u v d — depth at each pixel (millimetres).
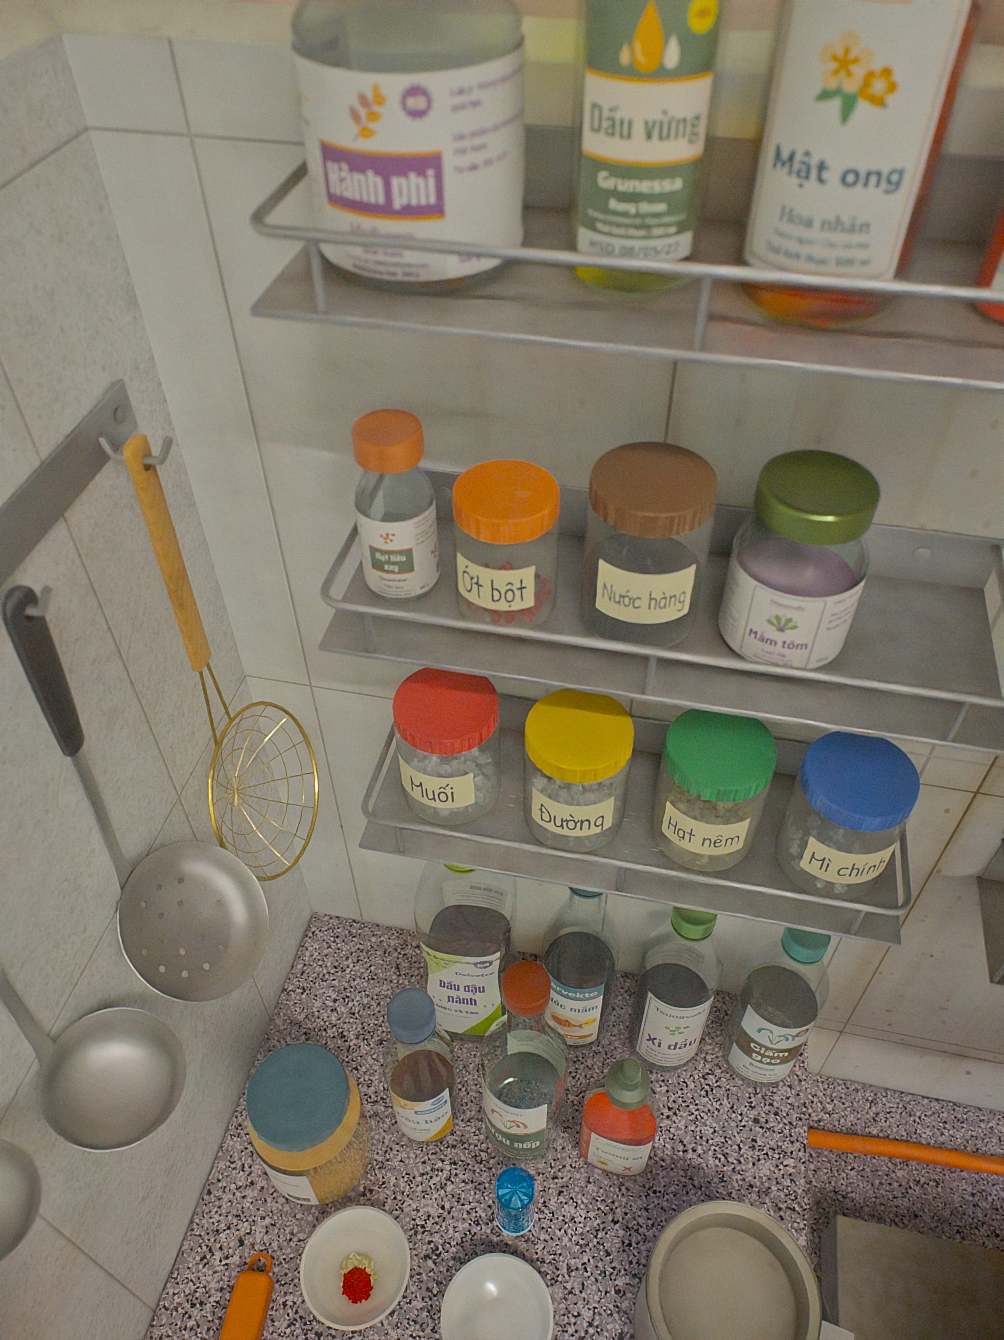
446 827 696
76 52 471
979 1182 990
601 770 616
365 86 351
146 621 623
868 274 368
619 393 539
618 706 648
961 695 474
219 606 721
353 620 559
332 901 1024
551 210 471
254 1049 935
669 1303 711
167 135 490
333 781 866
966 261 431
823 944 760
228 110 475
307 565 683
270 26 448
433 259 395
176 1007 752
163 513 570
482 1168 867
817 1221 967
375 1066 929
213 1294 801
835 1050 1024
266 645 753
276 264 527
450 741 629
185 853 682
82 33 464
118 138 496
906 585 578
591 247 395
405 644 545
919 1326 830
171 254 536
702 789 609
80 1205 652
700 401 532
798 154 347
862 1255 866
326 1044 943
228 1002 854
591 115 363
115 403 546
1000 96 406
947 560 566
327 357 561
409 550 540
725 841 641
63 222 488
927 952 860
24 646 464
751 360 374
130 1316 754
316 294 394
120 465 568
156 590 629
